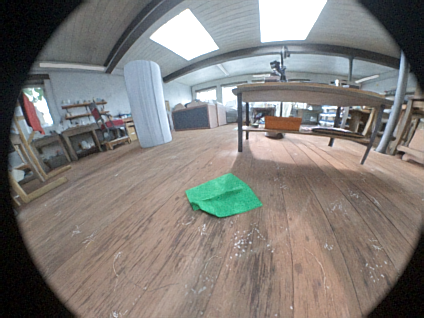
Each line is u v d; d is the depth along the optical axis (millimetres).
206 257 209
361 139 460
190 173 626
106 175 661
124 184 532
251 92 663
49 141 909
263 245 225
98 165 939
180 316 91
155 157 979
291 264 165
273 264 176
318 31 1172
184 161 813
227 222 308
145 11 758
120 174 665
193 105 2956
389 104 237
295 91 535
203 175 595
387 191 227
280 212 316
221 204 380
